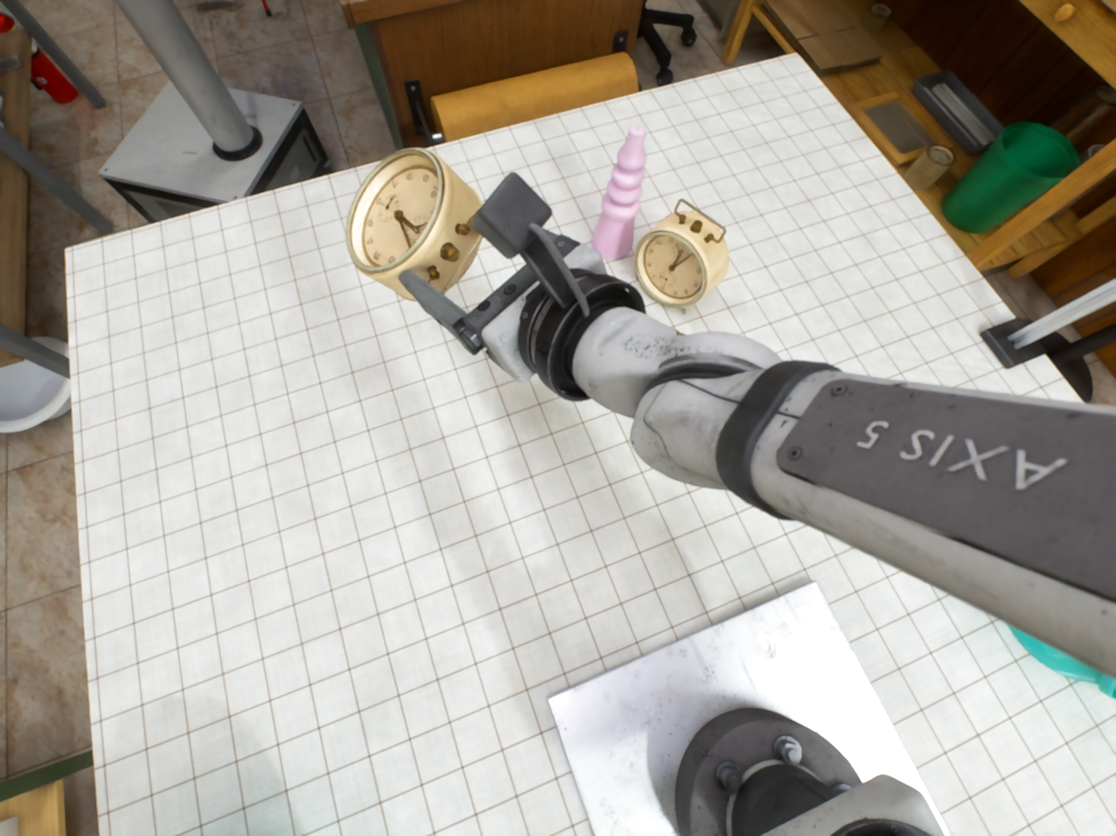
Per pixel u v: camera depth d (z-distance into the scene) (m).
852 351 0.624
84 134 1.906
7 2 1.583
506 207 0.186
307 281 0.652
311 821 0.447
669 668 0.486
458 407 0.592
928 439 0.104
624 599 0.518
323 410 0.589
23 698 1.226
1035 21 1.472
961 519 0.091
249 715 0.477
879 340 0.630
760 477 0.144
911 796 0.299
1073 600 0.076
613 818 0.442
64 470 1.435
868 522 0.111
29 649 1.266
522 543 0.537
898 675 0.495
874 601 0.520
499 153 0.735
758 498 0.151
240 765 0.462
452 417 0.587
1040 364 0.621
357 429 0.581
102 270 0.656
